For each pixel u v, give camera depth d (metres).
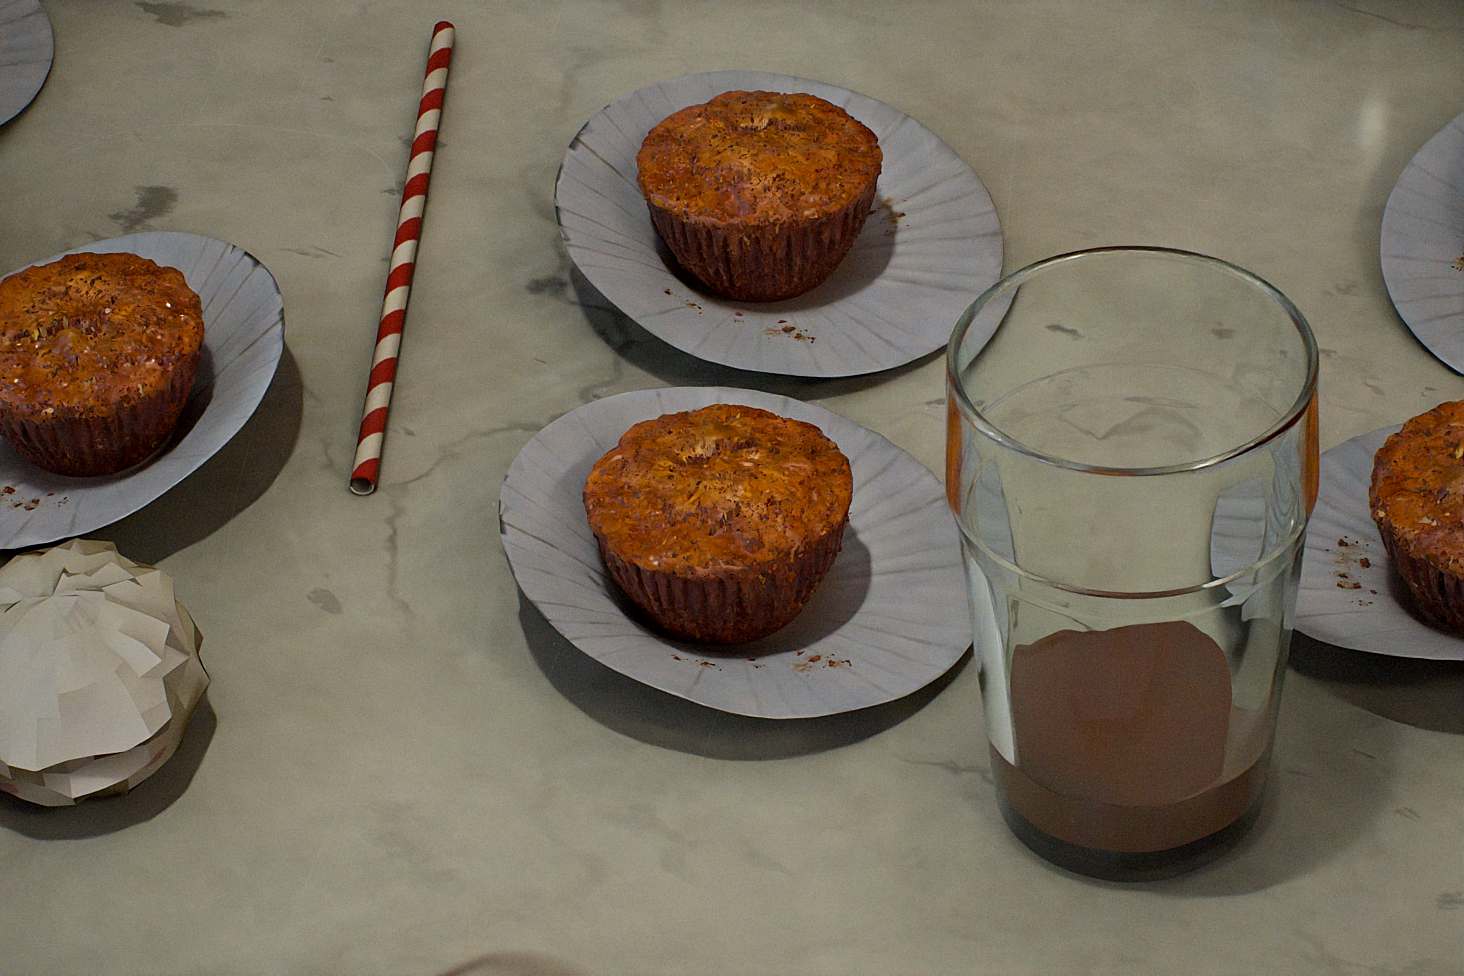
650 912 0.909
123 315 1.021
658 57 1.162
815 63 1.156
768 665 0.961
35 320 1.019
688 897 0.912
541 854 0.924
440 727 0.958
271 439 1.041
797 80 1.119
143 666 0.930
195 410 1.040
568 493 0.991
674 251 1.069
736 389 1.024
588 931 0.905
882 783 0.936
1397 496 0.948
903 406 1.038
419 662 0.975
